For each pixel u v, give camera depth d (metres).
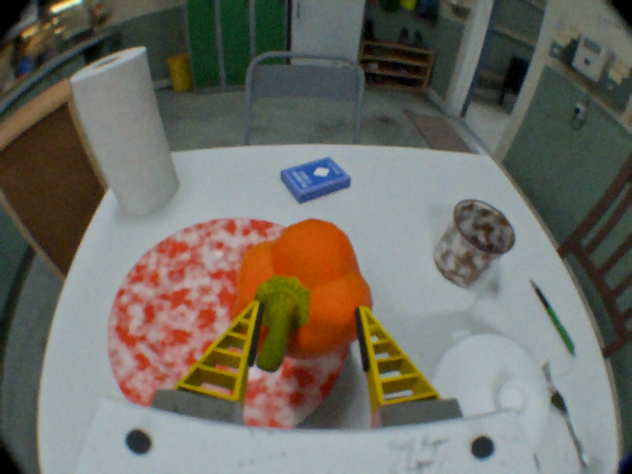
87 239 0.349
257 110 2.162
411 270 0.356
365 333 0.109
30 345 0.803
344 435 0.050
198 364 0.086
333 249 0.124
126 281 0.287
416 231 0.400
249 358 0.095
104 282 0.309
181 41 2.243
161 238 0.362
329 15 1.884
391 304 0.324
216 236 0.343
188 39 1.926
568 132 1.117
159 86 2.576
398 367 0.101
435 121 2.278
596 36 0.637
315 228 0.126
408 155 0.529
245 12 1.834
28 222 0.483
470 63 1.999
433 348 0.290
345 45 2.114
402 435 0.050
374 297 0.329
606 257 0.942
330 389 0.236
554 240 1.333
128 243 0.352
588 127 0.958
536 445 0.157
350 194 0.440
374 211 0.420
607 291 0.539
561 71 1.027
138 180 0.342
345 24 1.957
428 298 0.331
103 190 0.651
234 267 0.335
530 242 0.406
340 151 0.517
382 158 0.513
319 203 0.422
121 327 0.253
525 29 2.295
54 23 0.789
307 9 1.828
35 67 0.950
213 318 0.291
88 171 0.582
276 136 1.897
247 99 0.866
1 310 0.712
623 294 0.809
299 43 2.069
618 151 0.785
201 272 0.326
